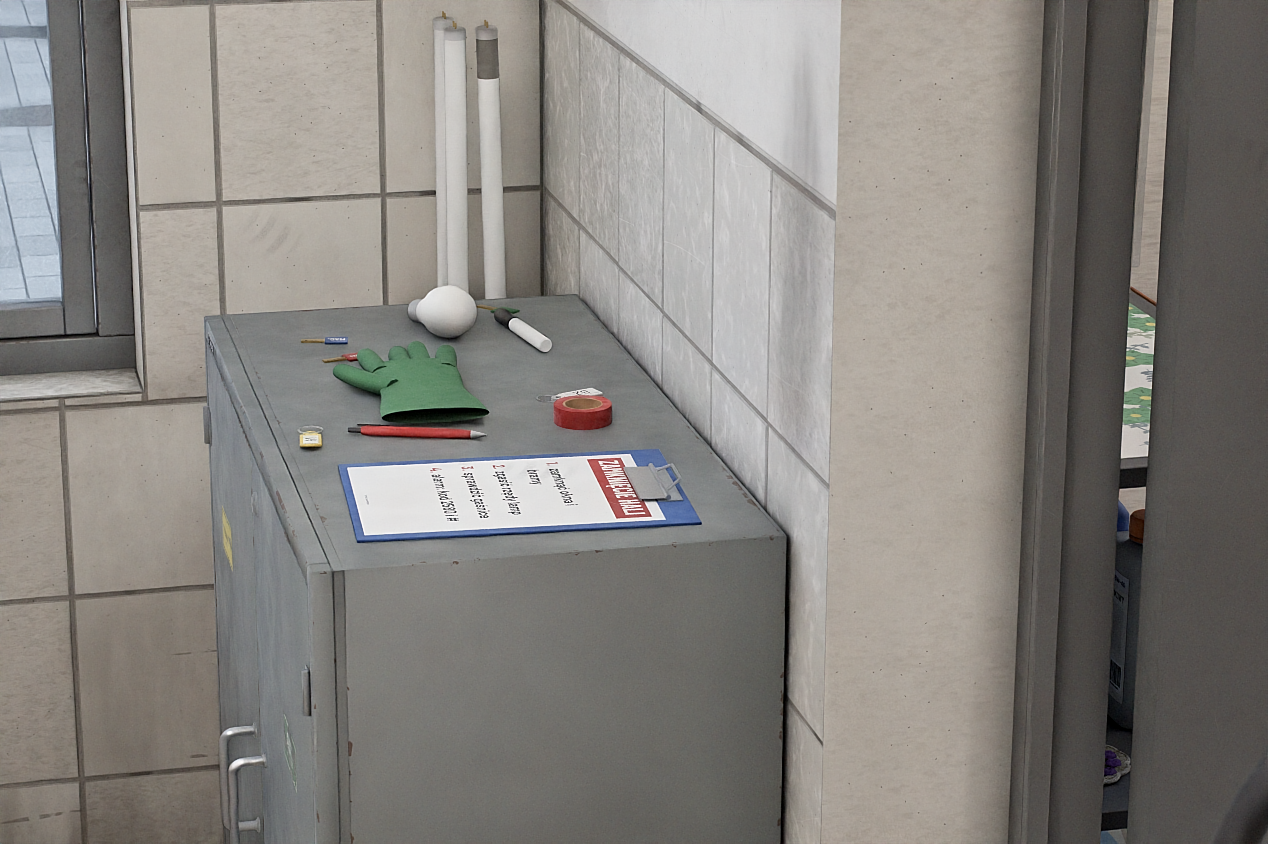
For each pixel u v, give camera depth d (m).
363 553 2.799
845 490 2.727
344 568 2.761
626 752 2.874
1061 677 2.795
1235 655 2.766
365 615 2.773
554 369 3.362
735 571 2.847
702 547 2.832
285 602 2.951
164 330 3.776
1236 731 2.790
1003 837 2.868
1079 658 2.794
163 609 3.880
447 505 2.917
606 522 2.873
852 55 2.611
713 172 3.040
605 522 2.873
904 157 2.649
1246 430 2.702
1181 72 2.609
